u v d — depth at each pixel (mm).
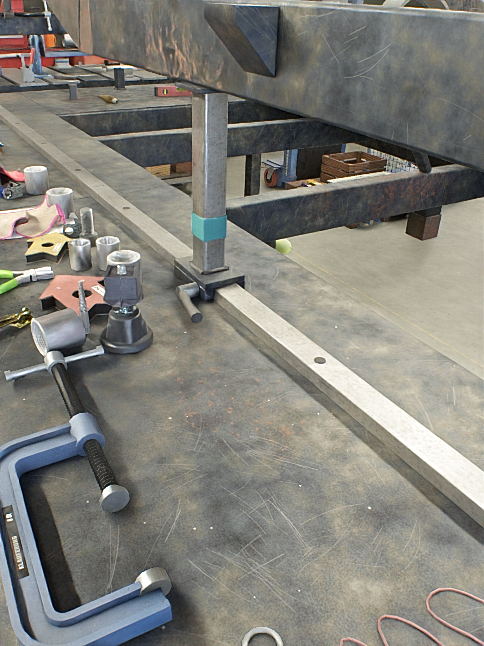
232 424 592
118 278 658
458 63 388
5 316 726
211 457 549
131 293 670
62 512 483
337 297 849
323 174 4336
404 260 3418
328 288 873
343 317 797
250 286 868
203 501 501
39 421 582
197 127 739
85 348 703
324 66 502
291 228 1317
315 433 585
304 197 1296
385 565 450
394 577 441
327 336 751
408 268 3319
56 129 1760
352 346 732
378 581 437
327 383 633
